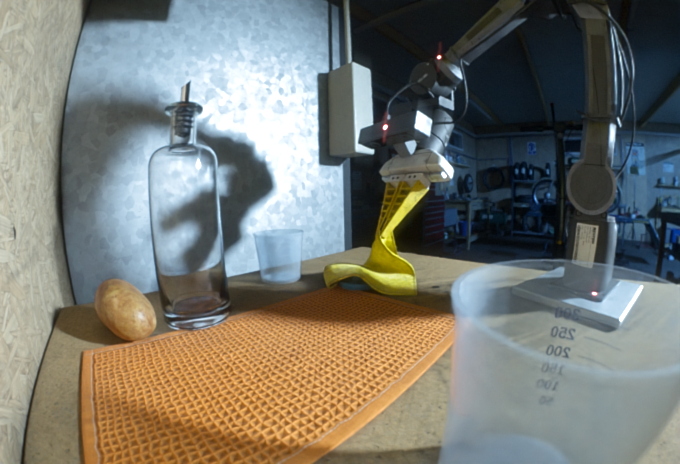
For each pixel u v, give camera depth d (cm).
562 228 114.7
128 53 35.1
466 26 219.6
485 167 645.3
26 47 9.7
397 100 390.3
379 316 26.8
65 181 30.8
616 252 321.5
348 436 11.9
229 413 13.0
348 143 67.0
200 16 43.5
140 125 39.7
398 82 391.1
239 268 56.7
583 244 23.7
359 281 35.7
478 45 31.0
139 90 38.4
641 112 296.4
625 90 246.8
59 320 20.0
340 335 23.2
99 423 9.3
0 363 6.3
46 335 16.2
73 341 17.1
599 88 19.7
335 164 74.6
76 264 32.9
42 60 14.4
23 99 12.2
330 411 13.8
